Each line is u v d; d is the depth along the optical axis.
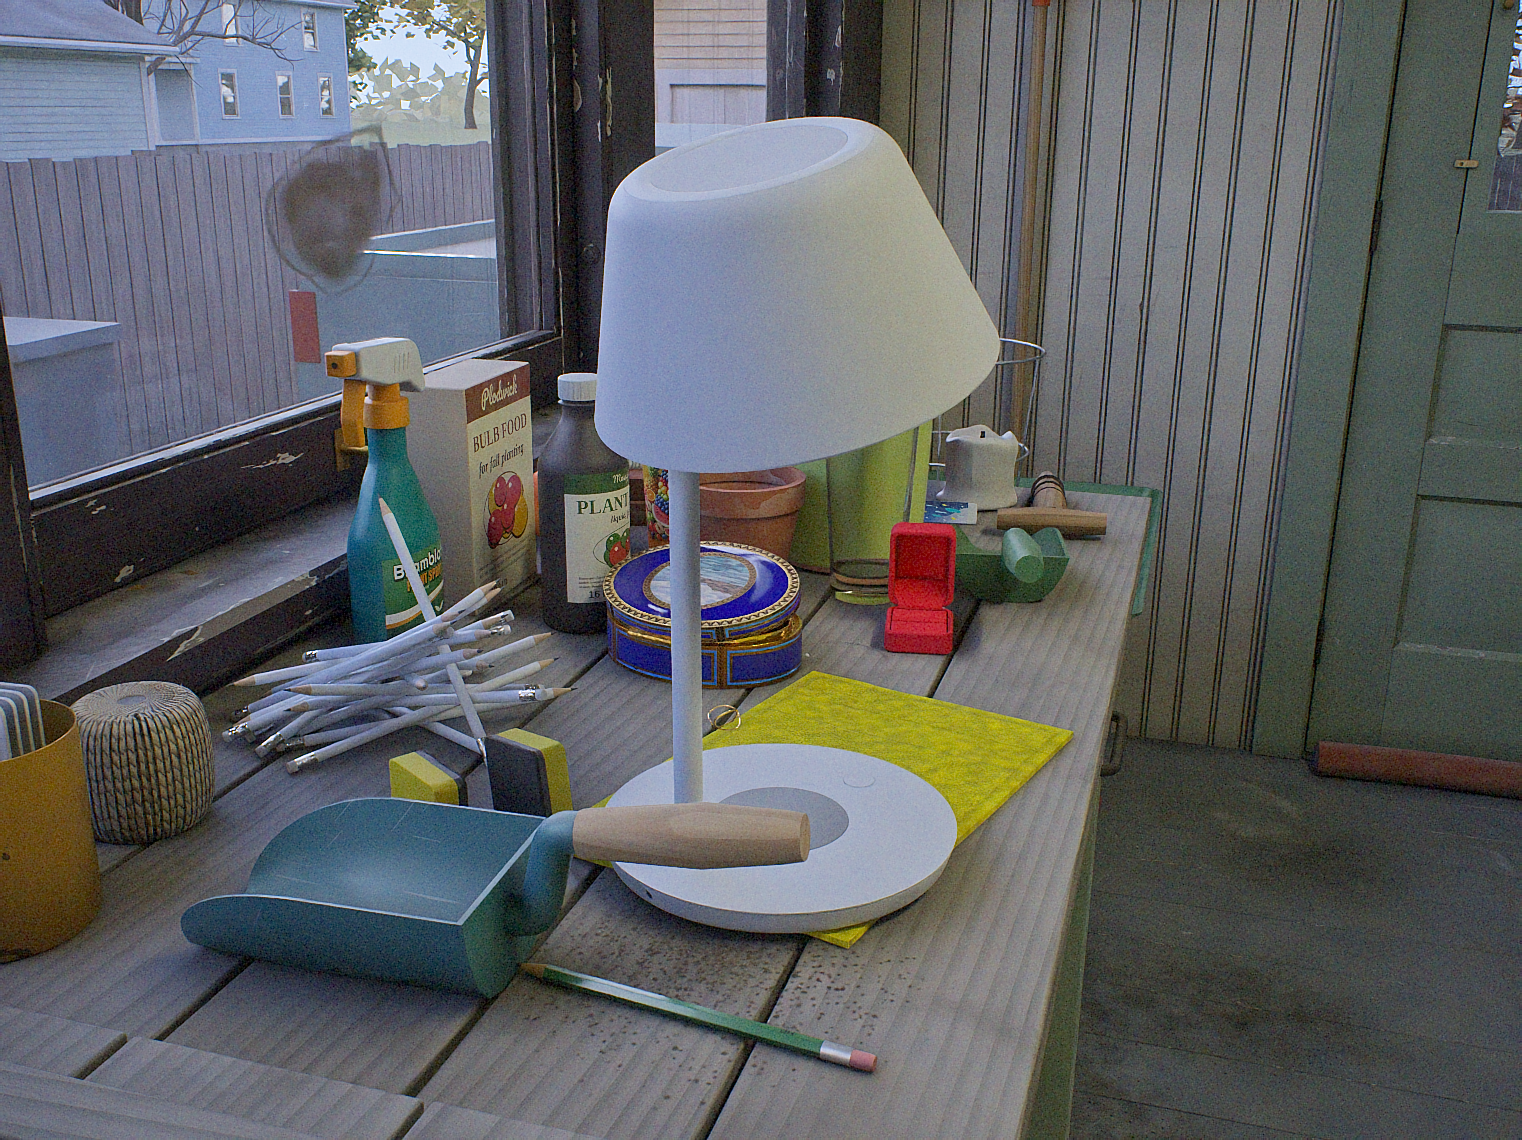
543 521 1.088
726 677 1.000
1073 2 2.671
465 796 0.753
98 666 0.867
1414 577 2.803
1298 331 2.722
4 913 0.667
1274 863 2.535
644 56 1.682
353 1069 0.604
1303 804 2.753
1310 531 2.803
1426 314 2.654
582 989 0.657
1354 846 2.597
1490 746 2.843
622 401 0.658
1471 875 2.503
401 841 0.719
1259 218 2.685
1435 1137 1.861
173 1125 0.524
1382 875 2.500
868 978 0.672
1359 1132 1.868
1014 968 0.681
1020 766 0.882
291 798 0.839
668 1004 0.640
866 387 0.619
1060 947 0.708
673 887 0.708
